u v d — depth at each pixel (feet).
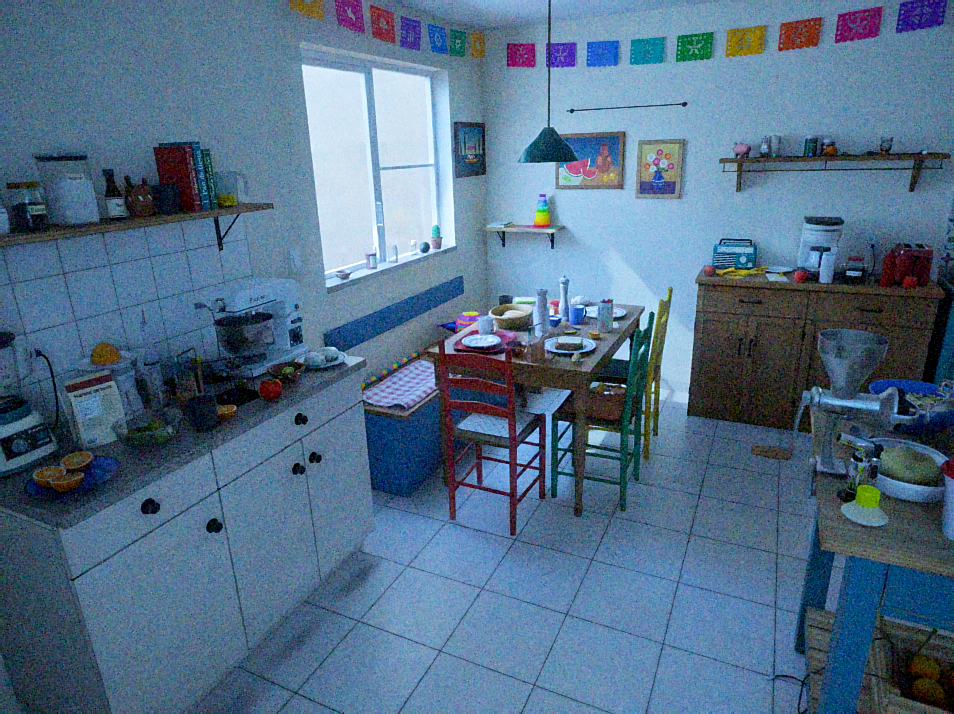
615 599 7.758
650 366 10.581
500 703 6.367
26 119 5.705
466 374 9.637
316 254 9.538
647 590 7.894
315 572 7.660
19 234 5.196
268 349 8.050
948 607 4.005
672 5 11.734
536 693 6.468
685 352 13.787
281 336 7.988
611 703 6.322
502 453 11.550
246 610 6.639
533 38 13.200
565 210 14.022
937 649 5.853
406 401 9.965
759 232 12.400
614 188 13.328
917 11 10.338
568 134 13.412
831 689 4.526
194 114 7.307
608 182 13.360
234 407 6.254
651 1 11.334
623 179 13.255
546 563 8.471
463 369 9.633
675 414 12.931
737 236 12.601
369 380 10.970
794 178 11.850
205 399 6.090
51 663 5.533
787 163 11.827
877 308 10.705
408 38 11.125
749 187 12.236
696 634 7.164
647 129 12.744
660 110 12.528
